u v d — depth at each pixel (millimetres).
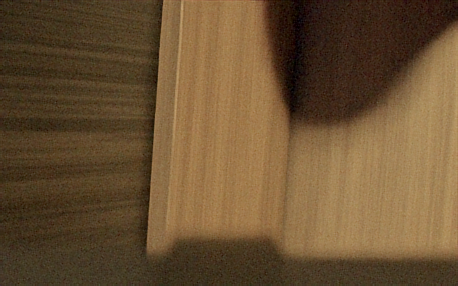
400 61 359
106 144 444
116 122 447
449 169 334
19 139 390
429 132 344
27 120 392
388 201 360
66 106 412
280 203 410
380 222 363
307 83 407
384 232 361
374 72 371
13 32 385
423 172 345
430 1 347
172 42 334
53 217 406
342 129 386
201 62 344
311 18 407
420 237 344
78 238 425
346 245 379
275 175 403
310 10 408
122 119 451
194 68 340
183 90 334
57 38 410
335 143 389
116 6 442
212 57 350
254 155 385
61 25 410
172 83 333
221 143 360
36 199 408
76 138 423
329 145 392
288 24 406
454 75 335
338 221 384
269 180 399
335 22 393
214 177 357
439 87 341
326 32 398
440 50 341
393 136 360
